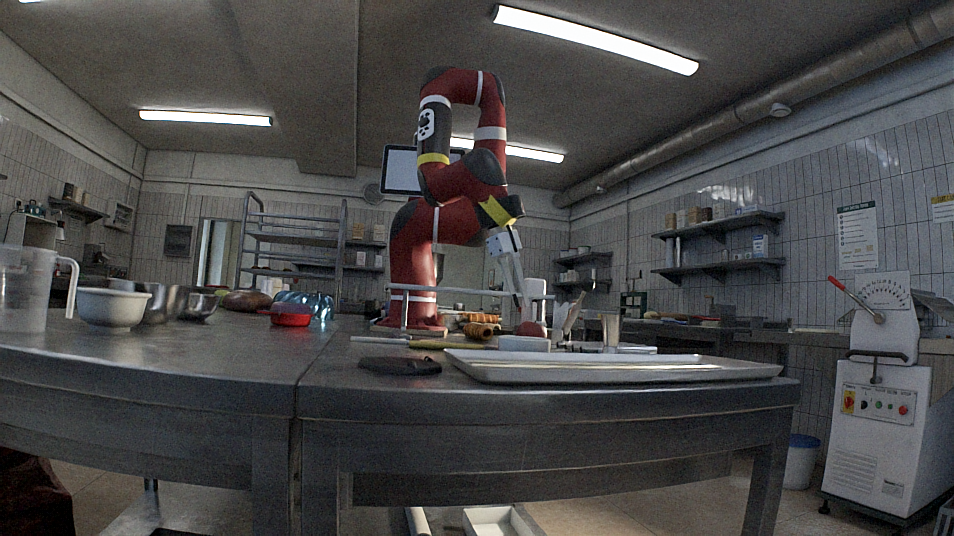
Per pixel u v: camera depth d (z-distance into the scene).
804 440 2.112
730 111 3.118
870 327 1.594
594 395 0.492
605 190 5.287
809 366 2.584
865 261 2.221
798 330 2.246
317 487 0.423
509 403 0.469
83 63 2.883
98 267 3.684
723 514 1.828
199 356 0.492
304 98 3.507
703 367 0.693
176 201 5.320
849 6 1.816
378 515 1.415
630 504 2.020
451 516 1.458
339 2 2.238
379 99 3.903
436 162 1.078
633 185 5.001
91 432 0.369
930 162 1.761
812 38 2.212
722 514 1.829
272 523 0.408
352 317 2.150
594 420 0.491
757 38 2.377
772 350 2.930
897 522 1.256
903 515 1.250
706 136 3.469
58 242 3.501
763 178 3.118
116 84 3.349
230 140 5.015
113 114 4.022
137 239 5.162
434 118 1.126
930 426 1.287
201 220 5.427
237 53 3.044
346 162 5.259
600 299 5.564
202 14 2.493
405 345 0.906
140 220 5.184
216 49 2.959
